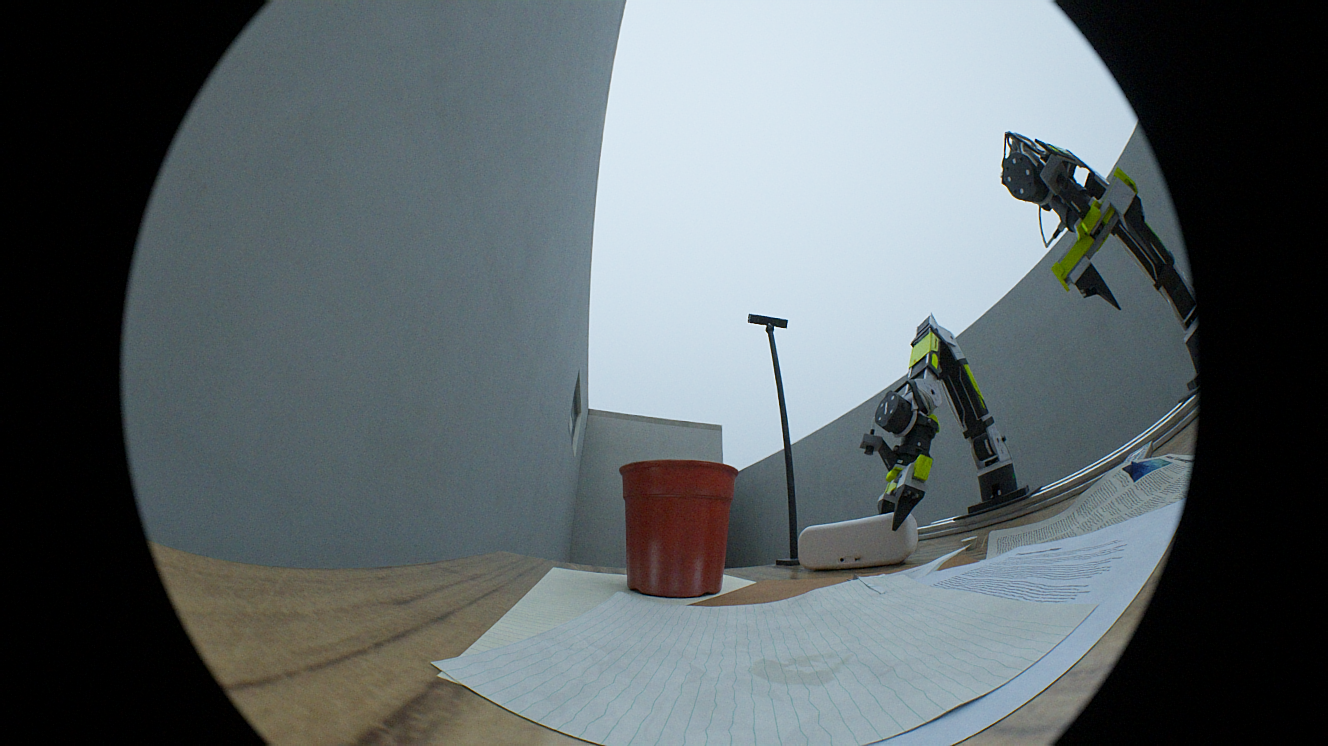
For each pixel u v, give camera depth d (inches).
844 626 4.71
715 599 9.96
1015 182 5.57
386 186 8.82
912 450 14.30
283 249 4.29
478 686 2.27
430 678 1.97
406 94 6.90
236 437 2.83
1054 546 2.72
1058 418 32.78
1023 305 46.70
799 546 17.28
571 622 6.26
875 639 3.57
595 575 15.44
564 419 90.05
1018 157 4.63
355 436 9.84
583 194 56.86
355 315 9.26
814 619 5.79
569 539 145.37
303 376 6.39
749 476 224.75
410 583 5.50
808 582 11.61
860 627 4.38
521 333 37.17
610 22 28.59
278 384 5.03
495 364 29.61
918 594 5.20
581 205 57.86
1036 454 38.63
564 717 2.12
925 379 16.14
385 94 5.71
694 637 5.91
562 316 63.66
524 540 47.38
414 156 9.83
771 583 12.64
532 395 47.63
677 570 11.37
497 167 19.36
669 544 11.91
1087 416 22.51
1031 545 4.10
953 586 4.67
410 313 13.85
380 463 11.83
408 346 14.18
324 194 5.38
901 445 15.25
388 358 12.36
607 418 203.20
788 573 16.33
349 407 9.42
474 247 20.05
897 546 11.79
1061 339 32.95
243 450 3.09
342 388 8.88
